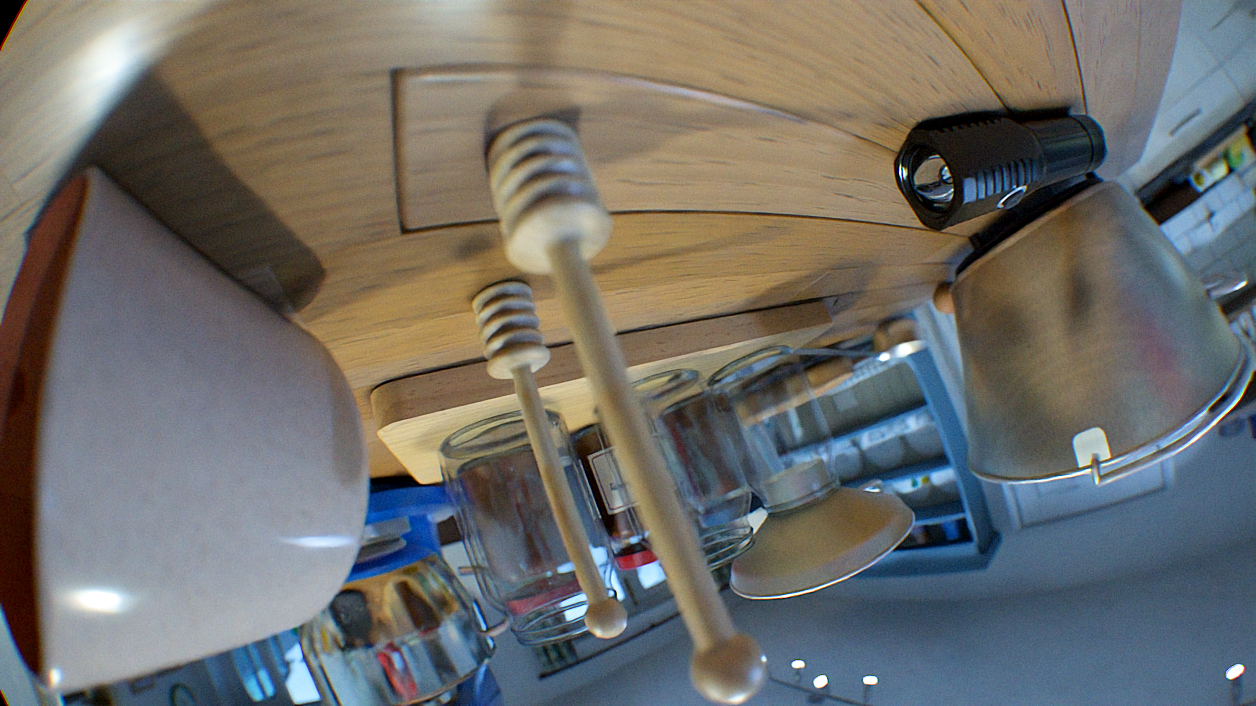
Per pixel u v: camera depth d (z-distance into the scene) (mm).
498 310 119
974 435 301
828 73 80
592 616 101
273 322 56
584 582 105
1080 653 786
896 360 1805
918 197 129
